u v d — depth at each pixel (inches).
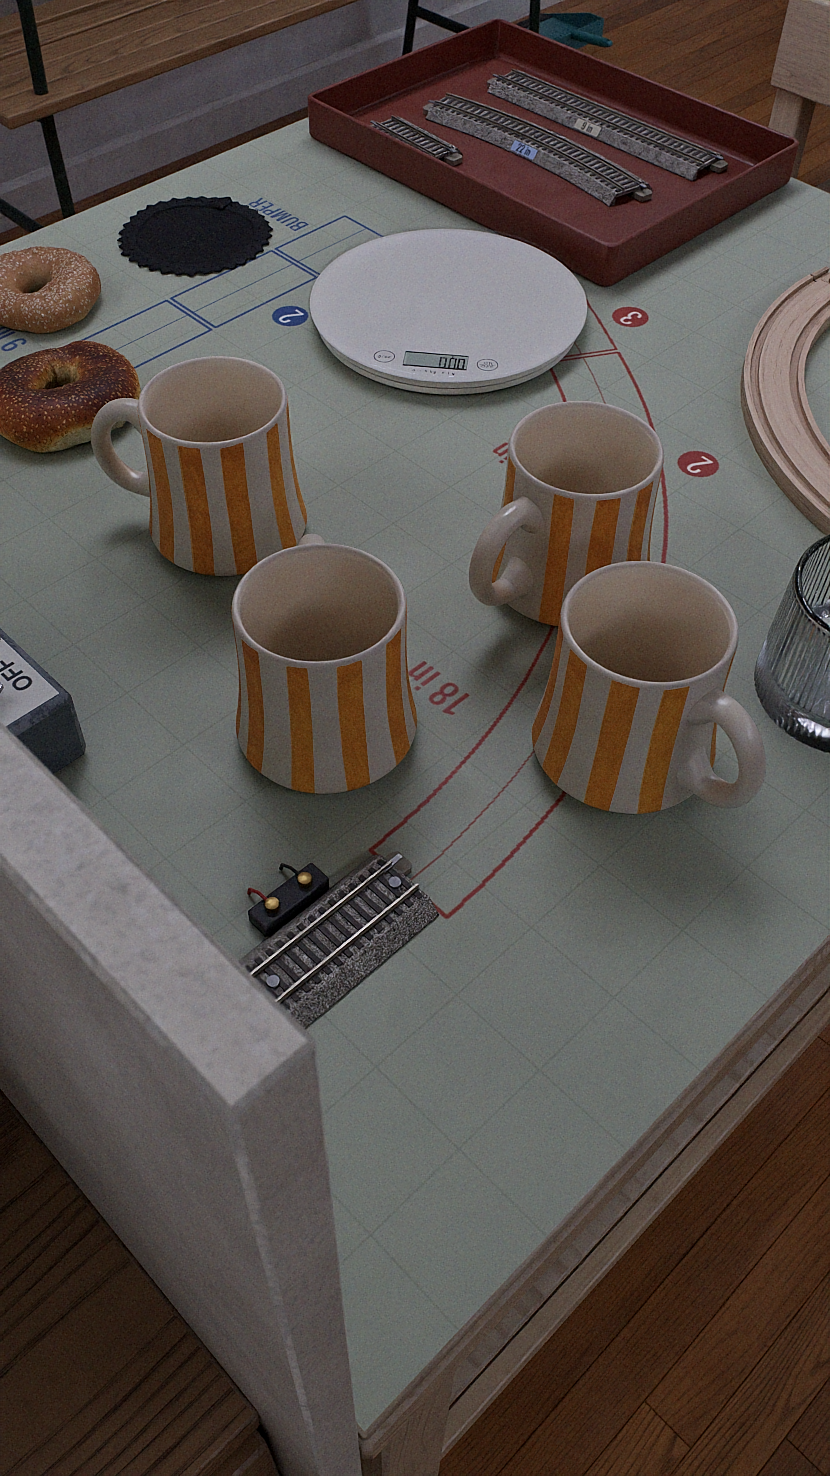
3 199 101.46
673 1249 51.67
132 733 25.85
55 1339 19.02
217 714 26.19
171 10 89.33
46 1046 12.38
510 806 24.71
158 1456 18.03
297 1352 11.63
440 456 31.68
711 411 32.94
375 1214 19.65
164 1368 18.77
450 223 39.03
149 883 8.25
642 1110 20.75
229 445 25.89
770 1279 50.93
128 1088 9.67
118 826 24.36
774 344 34.08
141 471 31.25
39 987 10.29
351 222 39.04
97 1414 18.37
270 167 41.27
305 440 32.07
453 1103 20.81
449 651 27.38
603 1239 45.81
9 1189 20.46
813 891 23.49
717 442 32.10
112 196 106.90
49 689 24.08
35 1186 20.49
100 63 83.50
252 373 27.78
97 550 29.39
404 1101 20.83
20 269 35.51
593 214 39.12
